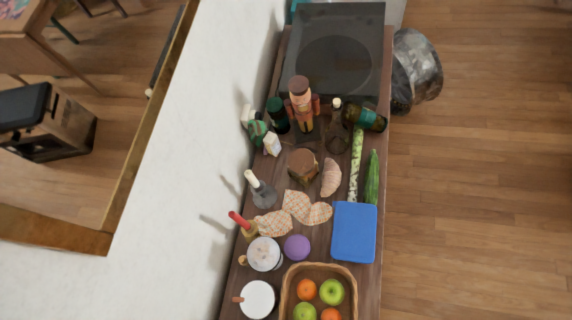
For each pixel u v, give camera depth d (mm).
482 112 1987
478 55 2156
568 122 1879
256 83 1131
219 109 846
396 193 1867
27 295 372
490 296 1588
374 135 1094
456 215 1767
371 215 919
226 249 993
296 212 1024
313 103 965
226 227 976
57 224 382
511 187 1782
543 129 1885
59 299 415
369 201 958
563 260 1604
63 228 391
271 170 1101
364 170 1049
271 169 1102
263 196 1027
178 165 671
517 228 1693
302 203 1031
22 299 367
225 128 897
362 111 1018
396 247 1747
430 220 1777
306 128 1120
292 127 1157
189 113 696
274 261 889
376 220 912
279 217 1023
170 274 681
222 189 917
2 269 342
